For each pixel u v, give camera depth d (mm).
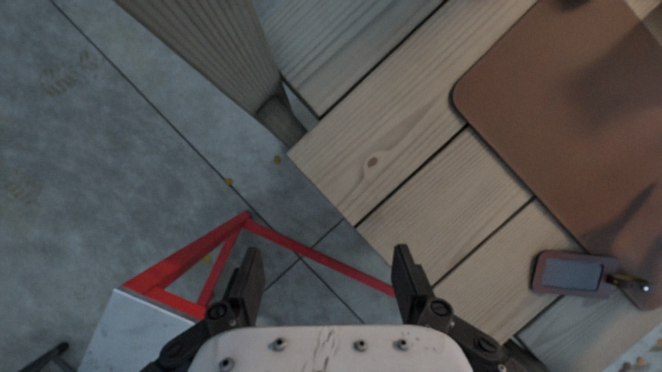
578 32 365
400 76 368
